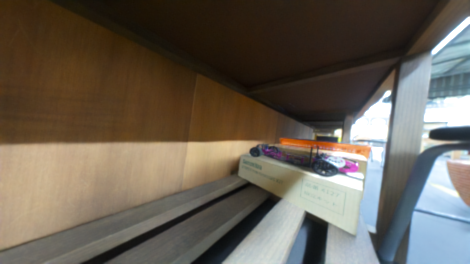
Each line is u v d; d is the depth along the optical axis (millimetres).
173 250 198
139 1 244
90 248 198
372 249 229
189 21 281
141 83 350
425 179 240
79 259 190
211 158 577
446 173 1326
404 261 272
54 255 177
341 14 239
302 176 348
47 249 185
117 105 317
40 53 230
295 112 1201
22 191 230
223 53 387
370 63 341
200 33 313
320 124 2079
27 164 231
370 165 1448
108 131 309
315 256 278
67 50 252
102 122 299
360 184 289
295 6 231
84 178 286
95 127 292
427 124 4179
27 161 231
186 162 481
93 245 200
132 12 269
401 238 256
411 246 326
